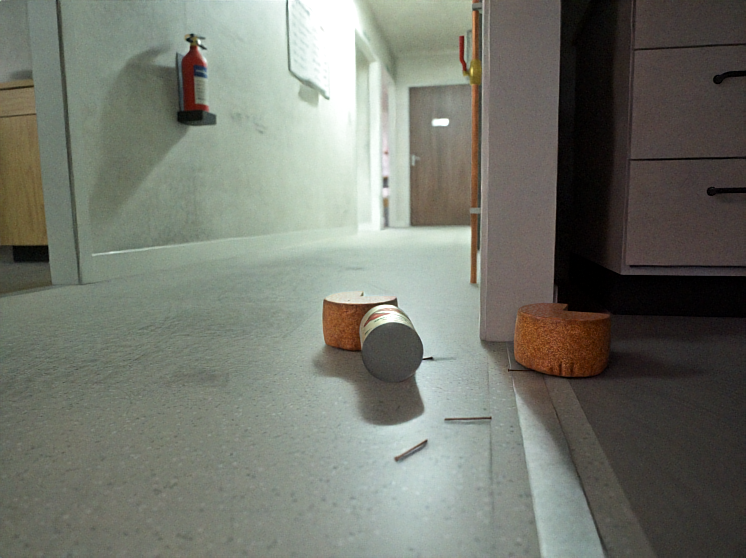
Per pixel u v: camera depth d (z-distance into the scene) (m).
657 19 0.863
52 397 0.585
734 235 0.884
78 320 1.029
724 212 0.883
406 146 7.281
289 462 0.427
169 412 0.539
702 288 0.967
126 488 0.386
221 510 0.357
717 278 0.958
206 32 2.284
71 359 0.744
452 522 0.340
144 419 0.520
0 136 2.334
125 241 1.789
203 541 0.322
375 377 0.648
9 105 2.299
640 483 0.382
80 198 1.561
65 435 0.481
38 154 2.300
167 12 1.994
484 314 0.819
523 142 0.763
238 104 2.606
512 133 0.765
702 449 0.433
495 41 0.751
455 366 0.689
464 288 1.392
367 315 0.710
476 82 1.401
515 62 0.749
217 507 0.361
